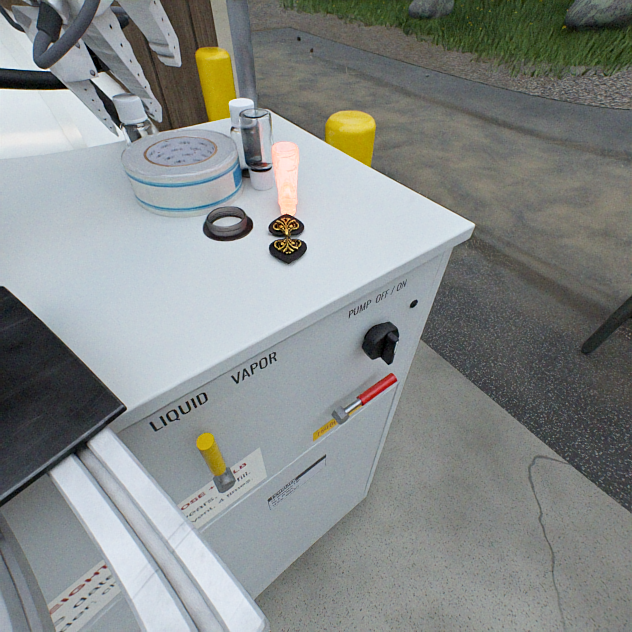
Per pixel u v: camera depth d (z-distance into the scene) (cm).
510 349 152.0
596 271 187.0
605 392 138.9
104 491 18.4
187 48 156.2
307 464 58.3
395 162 275.5
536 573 101.5
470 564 101.6
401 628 93.2
